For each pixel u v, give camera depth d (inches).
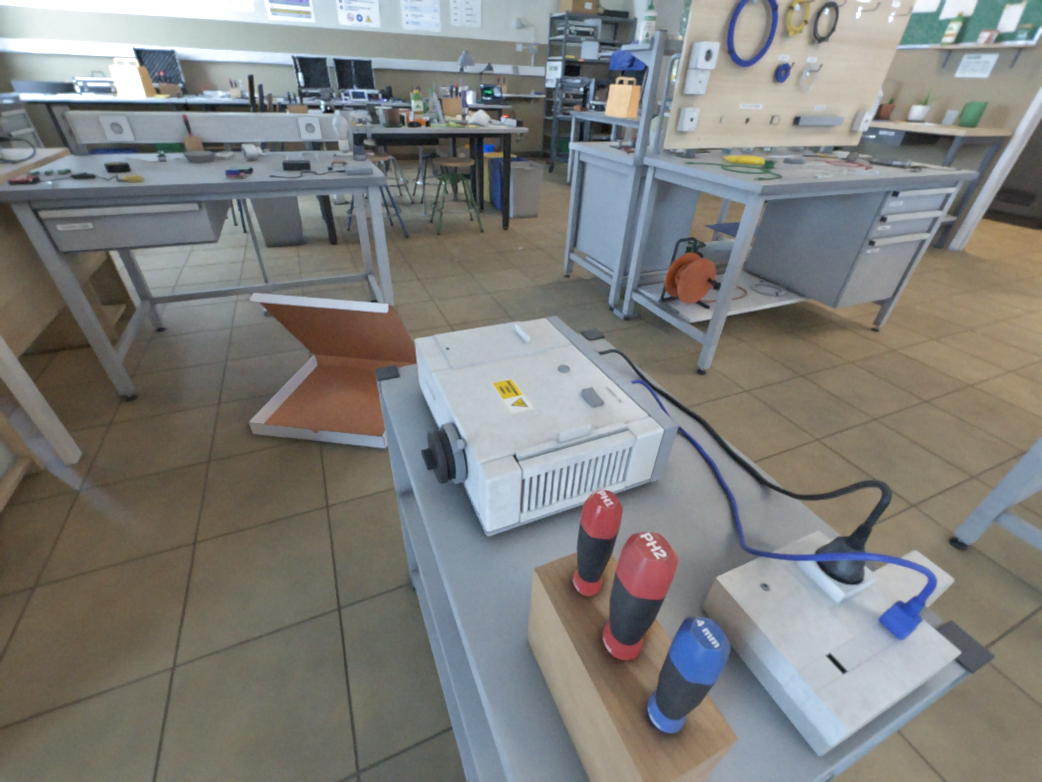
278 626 40.23
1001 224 178.56
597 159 92.26
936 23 138.39
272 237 123.72
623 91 171.23
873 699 13.28
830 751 13.89
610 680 11.33
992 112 131.55
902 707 14.96
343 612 41.48
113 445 58.36
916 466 60.54
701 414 68.39
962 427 68.05
